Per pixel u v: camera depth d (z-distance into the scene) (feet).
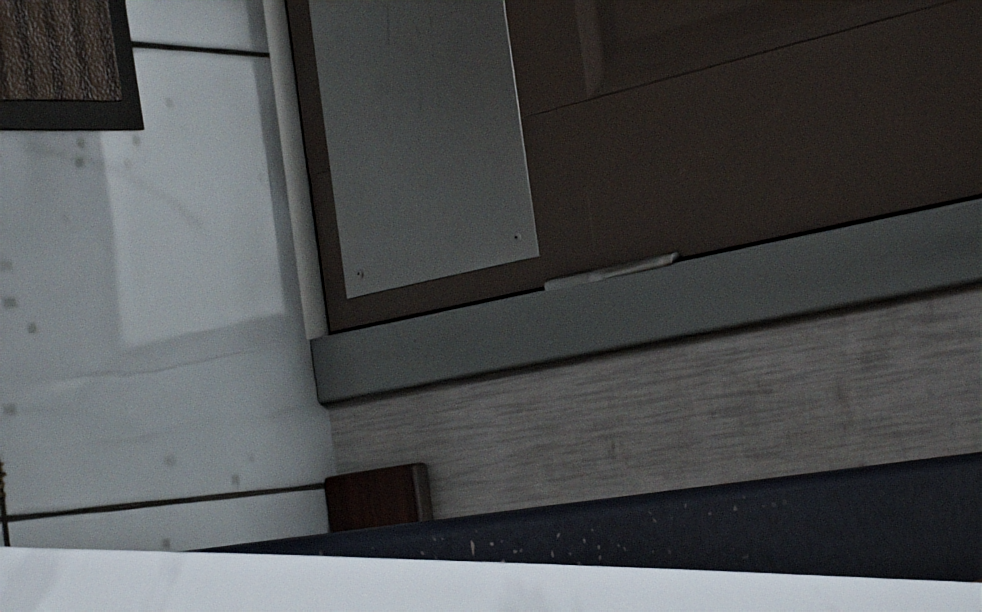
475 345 5.190
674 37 4.895
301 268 5.526
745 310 4.740
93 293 5.068
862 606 0.285
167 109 5.303
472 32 5.225
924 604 0.287
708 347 4.839
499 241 5.188
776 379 4.737
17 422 4.871
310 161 5.551
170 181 5.277
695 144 4.857
